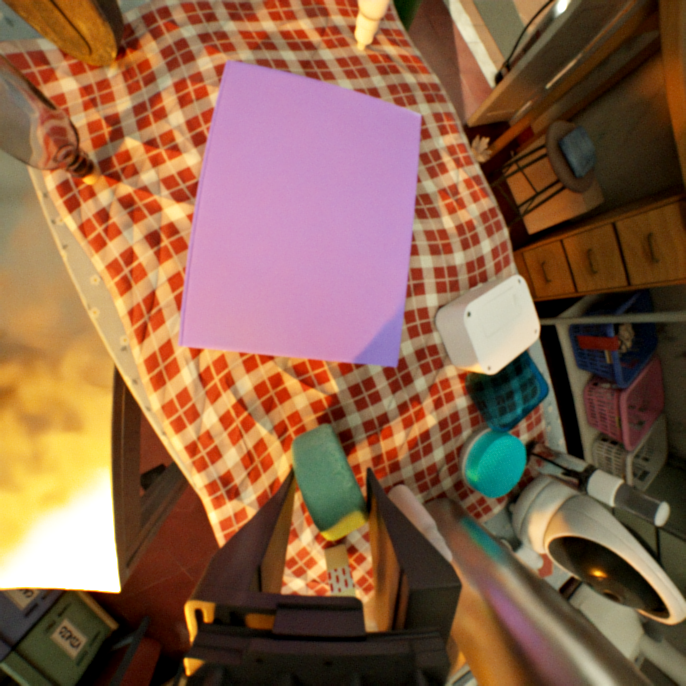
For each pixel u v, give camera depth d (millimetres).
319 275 166
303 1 157
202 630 58
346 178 166
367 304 175
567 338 1131
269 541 87
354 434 190
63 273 183
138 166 145
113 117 137
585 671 76
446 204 198
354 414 189
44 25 111
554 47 725
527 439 234
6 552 178
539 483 212
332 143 162
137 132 142
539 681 79
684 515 943
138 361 152
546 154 789
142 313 151
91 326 192
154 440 914
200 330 152
